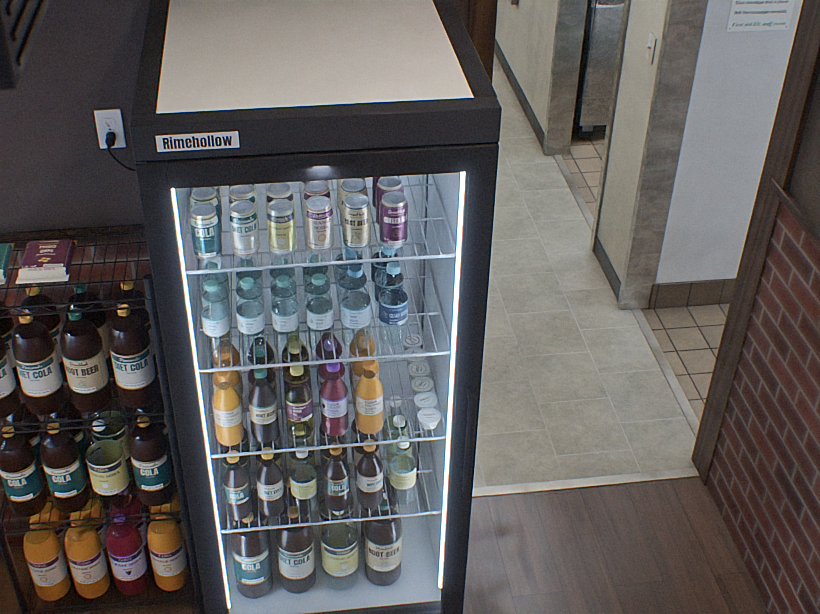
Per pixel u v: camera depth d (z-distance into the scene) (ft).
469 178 7.200
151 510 11.149
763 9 13.353
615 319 15.849
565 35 18.460
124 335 9.190
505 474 13.272
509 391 14.530
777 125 10.573
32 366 9.212
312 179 7.048
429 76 7.304
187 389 7.992
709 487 13.028
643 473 13.283
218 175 6.941
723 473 12.573
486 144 7.082
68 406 9.685
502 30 22.786
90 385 9.415
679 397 14.436
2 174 9.441
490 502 12.894
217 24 8.026
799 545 10.760
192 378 7.935
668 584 11.912
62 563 10.947
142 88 7.122
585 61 19.316
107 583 11.175
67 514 12.021
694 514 12.756
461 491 9.049
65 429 9.589
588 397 14.443
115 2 8.648
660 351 15.229
